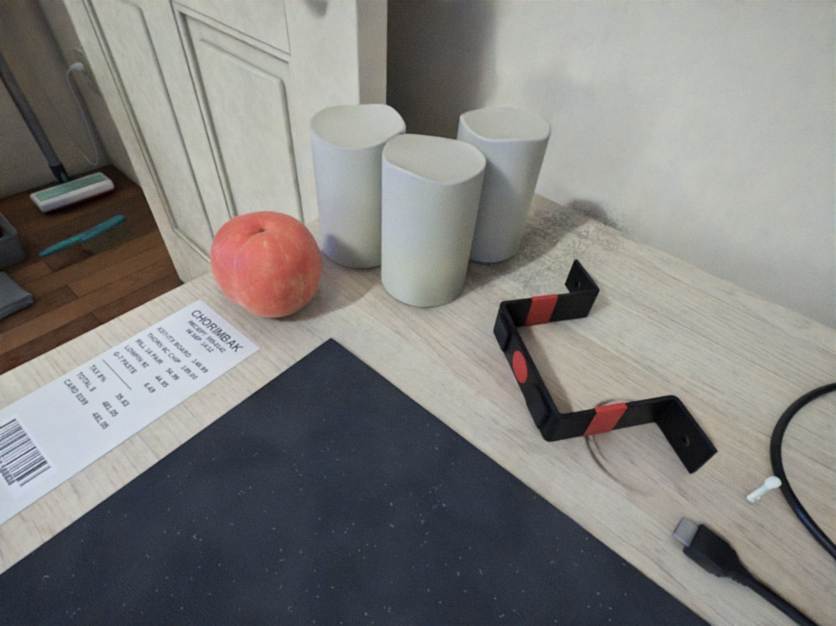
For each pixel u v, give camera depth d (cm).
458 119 65.5
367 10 42.7
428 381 34.3
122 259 152.0
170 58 72.7
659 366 36.7
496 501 28.0
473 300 40.6
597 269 44.8
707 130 46.3
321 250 44.1
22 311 133.9
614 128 52.1
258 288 33.0
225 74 64.7
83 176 184.5
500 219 40.5
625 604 24.6
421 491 28.2
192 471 28.1
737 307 42.2
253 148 69.9
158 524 25.9
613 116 51.5
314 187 62.2
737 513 28.8
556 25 50.5
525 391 33.3
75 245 155.3
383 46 46.2
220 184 84.8
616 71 49.0
